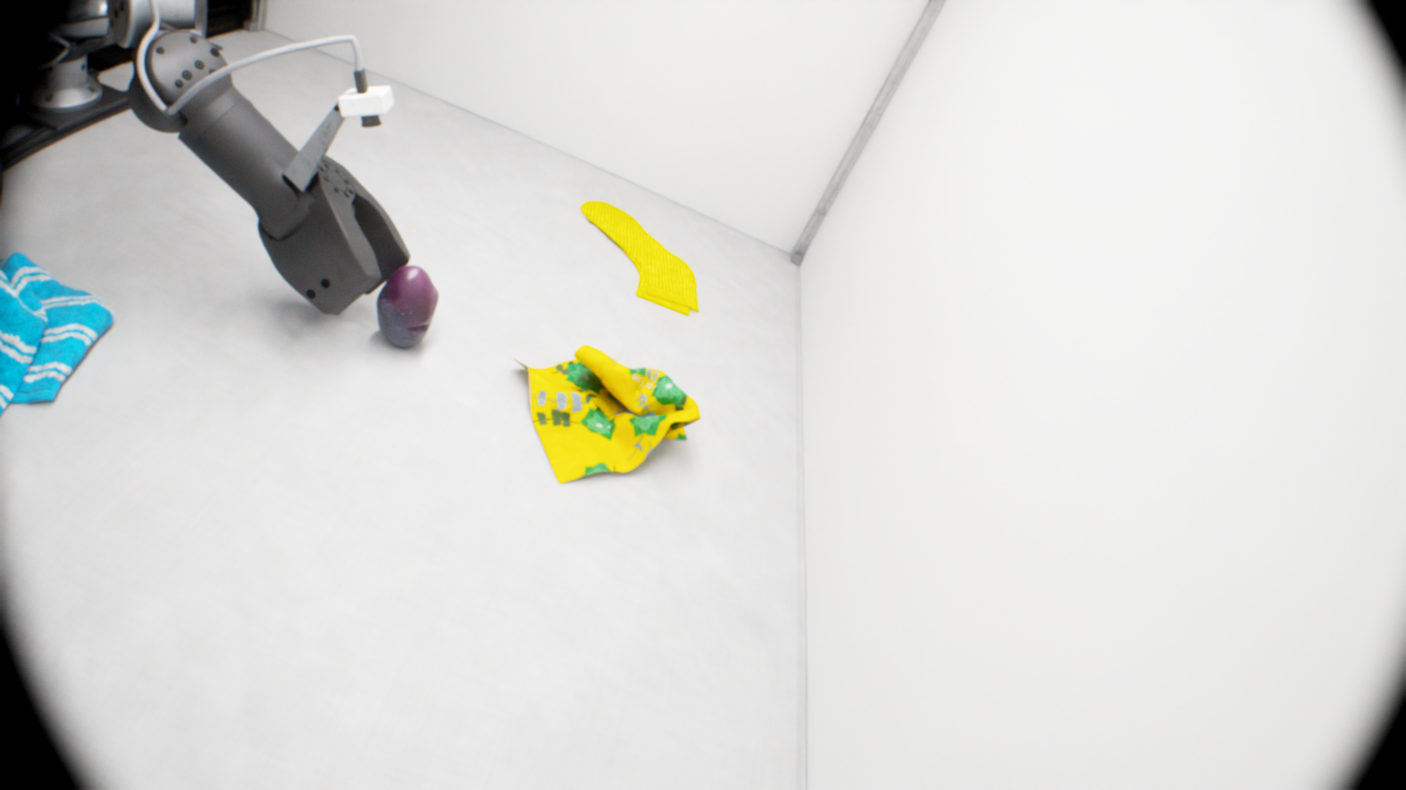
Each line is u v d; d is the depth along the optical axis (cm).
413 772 38.7
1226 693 22.3
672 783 44.9
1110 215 40.7
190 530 43.4
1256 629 22.2
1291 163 27.9
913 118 90.8
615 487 63.7
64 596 35.9
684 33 106.3
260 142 51.4
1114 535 31.0
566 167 115.1
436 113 110.8
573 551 56.3
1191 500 27.5
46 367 44.9
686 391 80.1
